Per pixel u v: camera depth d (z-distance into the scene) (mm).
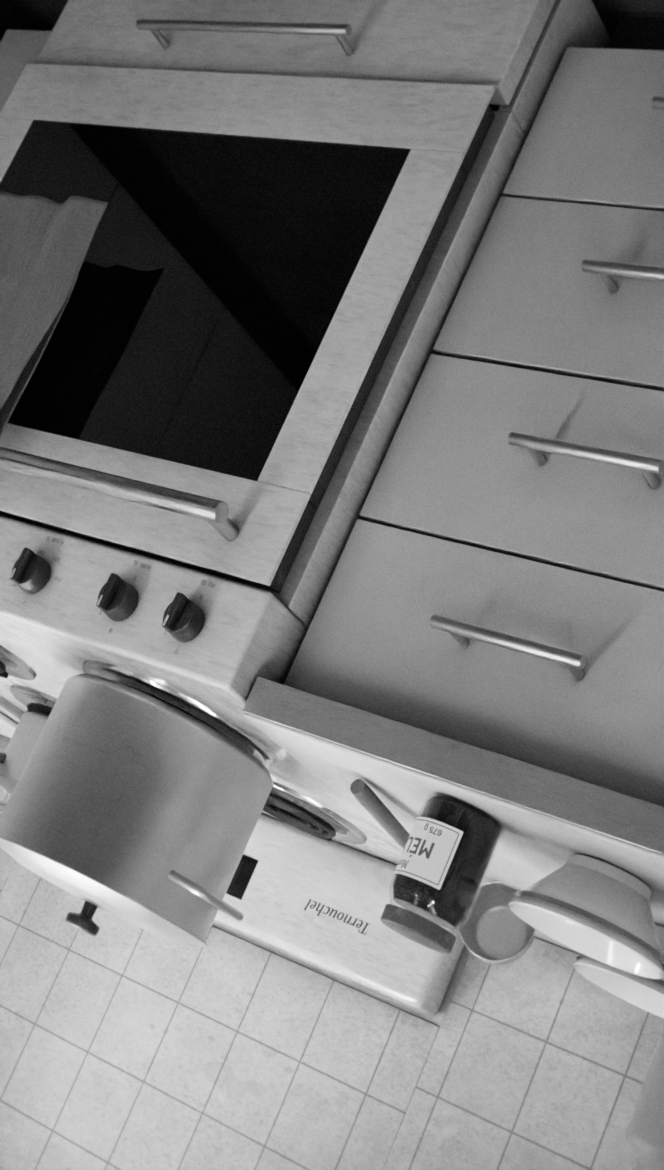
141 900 1808
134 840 1812
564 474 1724
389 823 1777
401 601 1753
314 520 1812
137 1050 2372
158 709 1843
